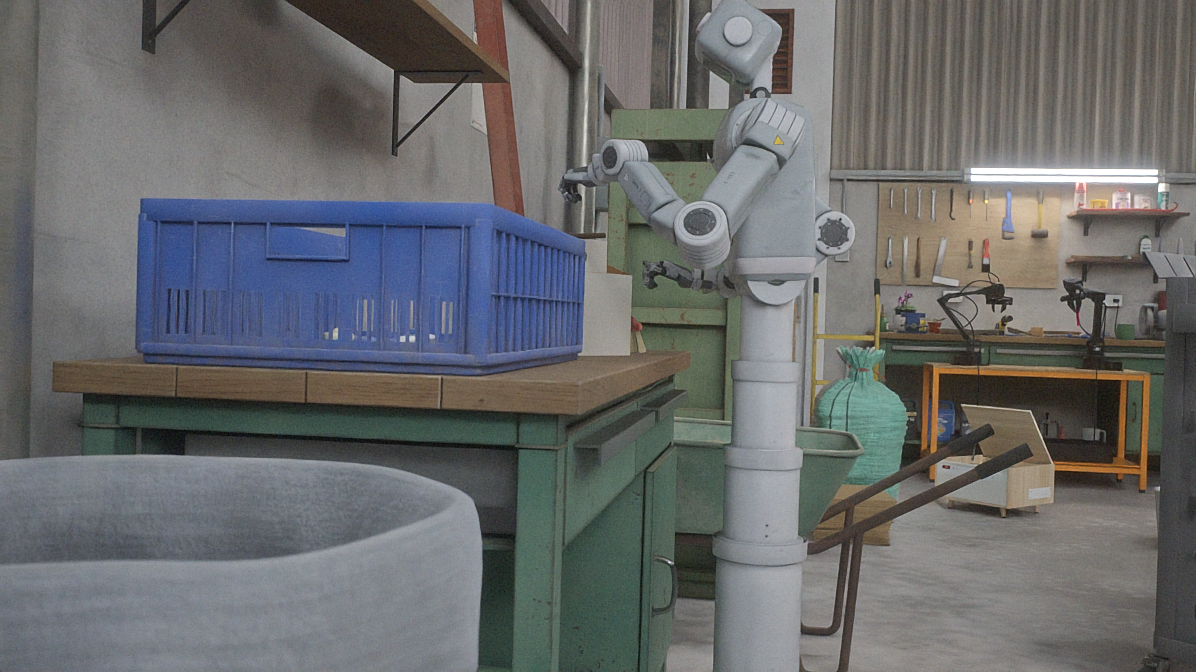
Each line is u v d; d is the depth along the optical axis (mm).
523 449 1276
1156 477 7214
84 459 993
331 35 2253
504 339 1377
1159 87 7533
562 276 1711
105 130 1528
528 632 1276
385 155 2570
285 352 1304
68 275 1459
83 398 1361
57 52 1424
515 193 2879
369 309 1295
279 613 611
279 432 1324
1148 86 7566
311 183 2182
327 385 1280
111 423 1356
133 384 1318
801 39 7896
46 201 1412
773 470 1950
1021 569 4317
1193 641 2746
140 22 1600
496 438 1283
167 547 1002
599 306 2092
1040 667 3068
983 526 5233
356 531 970
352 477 982
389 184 2601
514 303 1420
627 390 1589
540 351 1544
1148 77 7566
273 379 1291
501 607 2120
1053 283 7628
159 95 1654
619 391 1515
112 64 1538
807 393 7913
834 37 7876
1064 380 7641
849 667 3016
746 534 1959
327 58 2237
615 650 2087
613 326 2122
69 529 975
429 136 2873
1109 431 7283
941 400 7184
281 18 2034
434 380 1260
